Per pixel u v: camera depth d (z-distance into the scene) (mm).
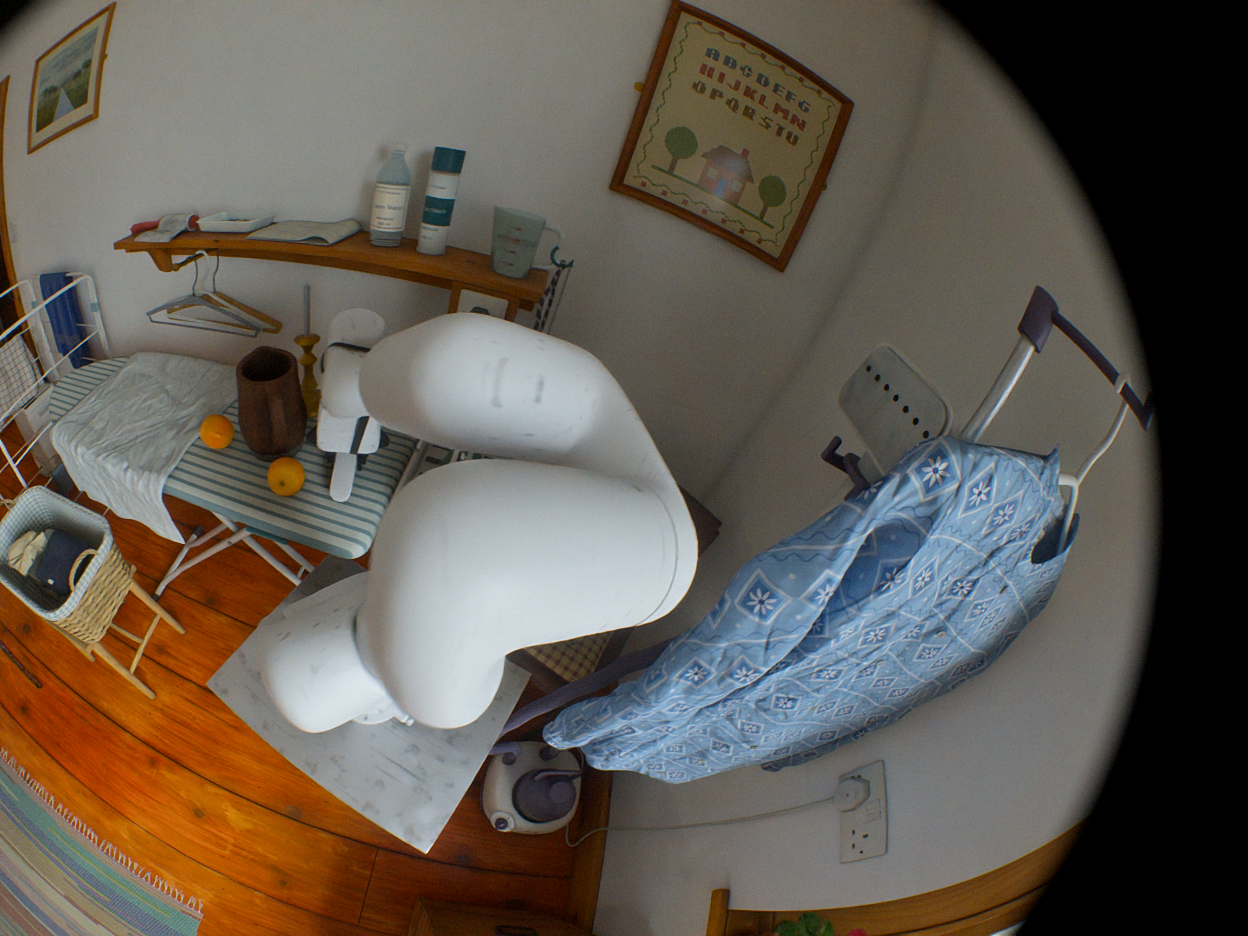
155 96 445
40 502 741
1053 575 99
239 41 386
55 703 835
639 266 722
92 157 530
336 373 415
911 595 159
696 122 470
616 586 168
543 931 660
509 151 601
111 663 821
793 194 504
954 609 171
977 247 216
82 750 789
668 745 457
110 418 670
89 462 613
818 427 678
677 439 1002
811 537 167
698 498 1125
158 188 657
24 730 700
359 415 455
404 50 451
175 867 689
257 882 760
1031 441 180
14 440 1421
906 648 225
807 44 240
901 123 255
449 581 132
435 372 204
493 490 148
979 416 169
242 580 1403
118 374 763
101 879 524
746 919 402
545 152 591
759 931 375
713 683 260
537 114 536
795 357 756
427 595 132
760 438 892
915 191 319
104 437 634
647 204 625
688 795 722
